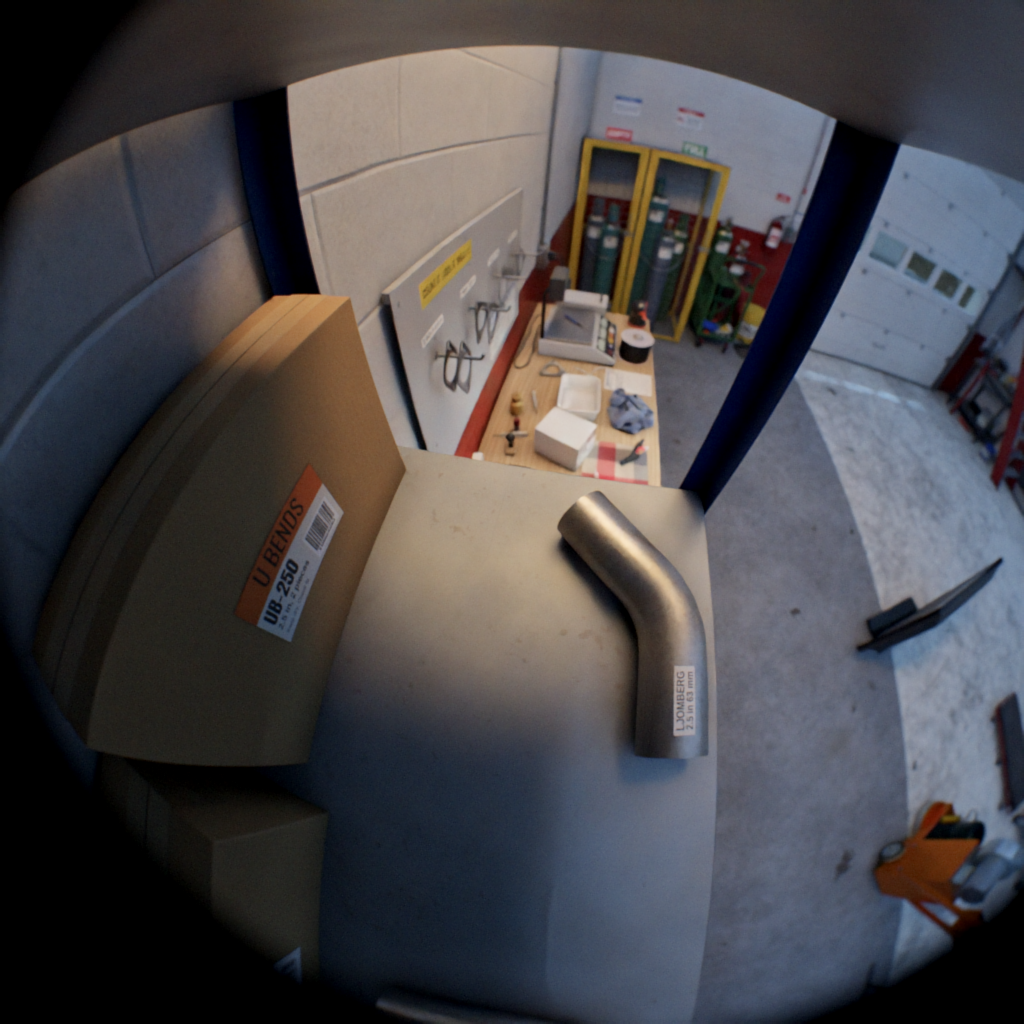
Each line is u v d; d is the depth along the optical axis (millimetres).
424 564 346
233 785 99
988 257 2559
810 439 2845
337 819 144
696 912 123
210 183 141
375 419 333
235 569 149
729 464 397
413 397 614
